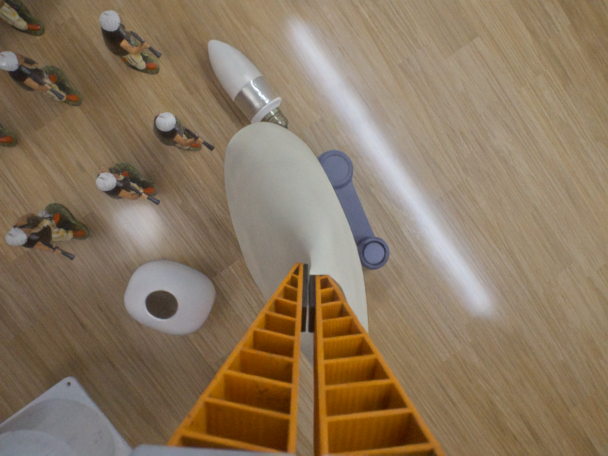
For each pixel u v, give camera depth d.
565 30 0.500
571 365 0.517
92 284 0.460
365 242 0.458
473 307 0.502
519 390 0.512
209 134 0.466
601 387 0.522
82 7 0.448
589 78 0.505
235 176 0.303
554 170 0.505
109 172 0.367
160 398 0.472
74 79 0.450
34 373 0.458
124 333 0.465
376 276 0.490
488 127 0.495
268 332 0.117
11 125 0.446
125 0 0.452
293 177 0.233
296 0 0.469
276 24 0.468
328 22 0.473
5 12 0.397
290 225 0.188
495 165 0.498
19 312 0.454
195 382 0.475
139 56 0.421
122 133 0.457
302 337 0.246
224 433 0.093
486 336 0.505
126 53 0.389
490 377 0.508
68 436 0.401
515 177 0.501
